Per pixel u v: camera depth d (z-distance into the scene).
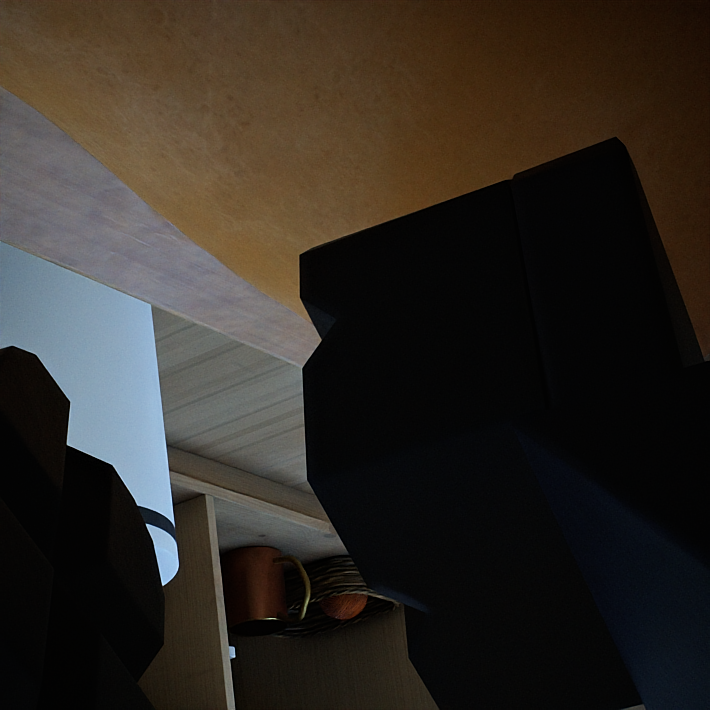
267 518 2.860
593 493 0.067
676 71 0.117
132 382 1.911
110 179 0.239
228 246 0.137
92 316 1.904
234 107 0.123
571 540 0.074
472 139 0.120
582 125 0.118
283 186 0.126
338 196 0.125
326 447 0.074
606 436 0.068
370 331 0.078
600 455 0.067
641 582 0.069
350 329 0.078
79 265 0.260
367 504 0.074
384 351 0.076
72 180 0.239
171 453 2.781
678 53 0.116
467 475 0.073
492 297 0.076
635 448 0.067
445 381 0.074
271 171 0.126
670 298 0.077
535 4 0.115
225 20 0.119
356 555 0.076
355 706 3.163
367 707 3.149
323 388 0.076
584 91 0.117
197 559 2.706
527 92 0.117
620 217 0.077
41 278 1.897
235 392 2.634
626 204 0.077
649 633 0.073
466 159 0.121
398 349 0.076
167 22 0.121
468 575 0.076
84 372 1.873
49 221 0.247
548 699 0.082
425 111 0.119
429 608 0.078
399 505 0.074
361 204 0.125
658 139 0.119
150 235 0.254
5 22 0.126
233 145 0.126
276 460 2.892
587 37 0.115
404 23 0.117
